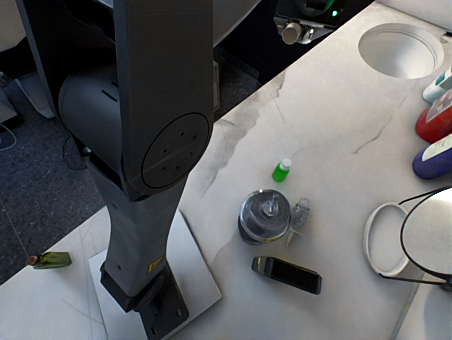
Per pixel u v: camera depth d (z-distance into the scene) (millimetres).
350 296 385
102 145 96
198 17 72
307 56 735
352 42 783
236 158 525
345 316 370
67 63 103
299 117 596
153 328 343
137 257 194
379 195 484
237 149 538
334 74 691
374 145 554
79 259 406
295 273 255
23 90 1769
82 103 97
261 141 552
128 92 66
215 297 366
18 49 1161
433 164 466
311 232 440
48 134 1679
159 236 185
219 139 552
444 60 741
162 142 97
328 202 473
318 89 654
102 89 96
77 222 1347
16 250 1259
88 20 86
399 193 488
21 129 1697
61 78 105
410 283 398
